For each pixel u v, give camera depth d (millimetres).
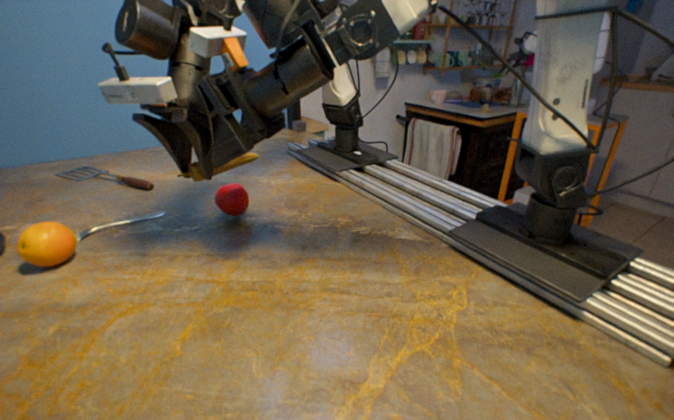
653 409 324
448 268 521
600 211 506
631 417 317
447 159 2117
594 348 388
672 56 2513
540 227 496
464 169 2148
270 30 383
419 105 2294
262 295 464
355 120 844
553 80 410
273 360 371
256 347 386
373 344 391
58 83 900
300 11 383
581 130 430
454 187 736
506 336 403
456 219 641
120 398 331
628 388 344
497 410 323
